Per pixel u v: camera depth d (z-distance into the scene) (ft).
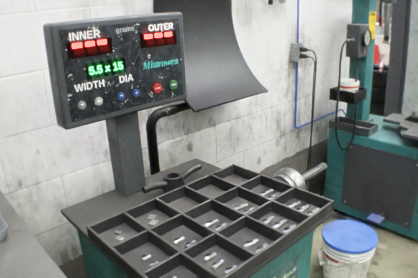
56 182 4.406
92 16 4.237
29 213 4.237
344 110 9.135
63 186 4.483
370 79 7.717
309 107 7.949
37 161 4.180
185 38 5.085
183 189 3.734
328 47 7.967
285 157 7.735
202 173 4.264
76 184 4.604
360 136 7.291
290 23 6.850
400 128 6.931
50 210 4.424
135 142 3.713
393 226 7.206
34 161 4.154
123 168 3.683
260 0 6.148
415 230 6.858
